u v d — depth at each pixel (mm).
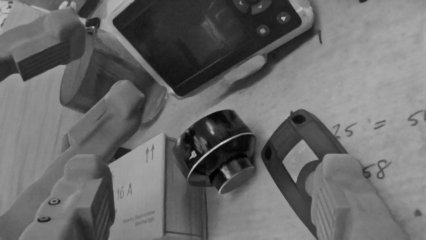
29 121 361
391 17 184
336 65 204
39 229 107
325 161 149
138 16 221
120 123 175
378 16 191
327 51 212
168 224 227
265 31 213
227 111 214
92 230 123
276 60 244
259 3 203
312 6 232
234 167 204
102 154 168
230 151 201
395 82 173
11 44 169
